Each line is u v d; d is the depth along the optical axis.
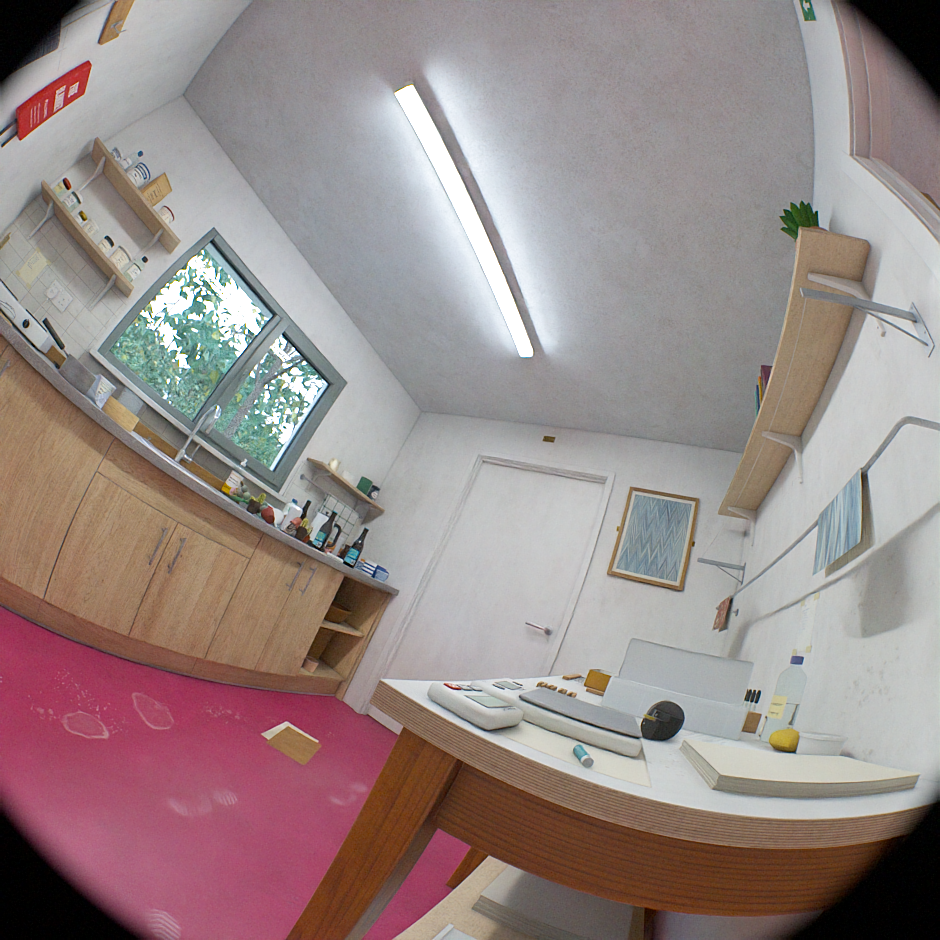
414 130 1.097
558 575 2.069
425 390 2.908
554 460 2.450
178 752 0.683
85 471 0.821
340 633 2.278
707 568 1.666
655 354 1.639
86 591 0.805
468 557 2.370
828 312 0.605
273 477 2.093
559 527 2.236
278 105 1.061
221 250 1.565
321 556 1.769
